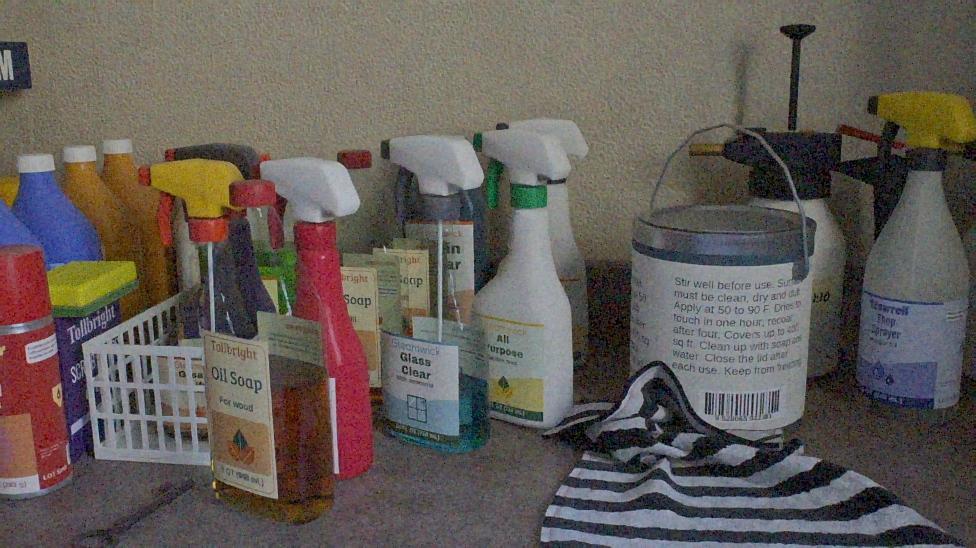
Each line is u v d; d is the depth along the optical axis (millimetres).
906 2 1026
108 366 894
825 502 706
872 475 771
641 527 684
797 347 840
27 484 757
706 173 1109
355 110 1182
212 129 1228
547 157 827
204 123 1229
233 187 676
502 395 890
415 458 822
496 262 1165
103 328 884
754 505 715
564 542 660
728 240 797
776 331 820
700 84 1089
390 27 1150
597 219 1148
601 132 1125
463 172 775
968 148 954
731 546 656
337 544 678
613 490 744
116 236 1028
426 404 825
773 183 974
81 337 841
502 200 1168
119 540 679
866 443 834
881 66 1045
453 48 1140
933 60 1033
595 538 670
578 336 1042
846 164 976
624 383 1001
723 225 853
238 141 1224
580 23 1102
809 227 826
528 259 857
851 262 1097
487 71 1137
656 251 838
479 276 1081
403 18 1144
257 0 1178
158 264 1135
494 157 867
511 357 874
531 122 1005
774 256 803
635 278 880
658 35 1087
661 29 1085
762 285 806
